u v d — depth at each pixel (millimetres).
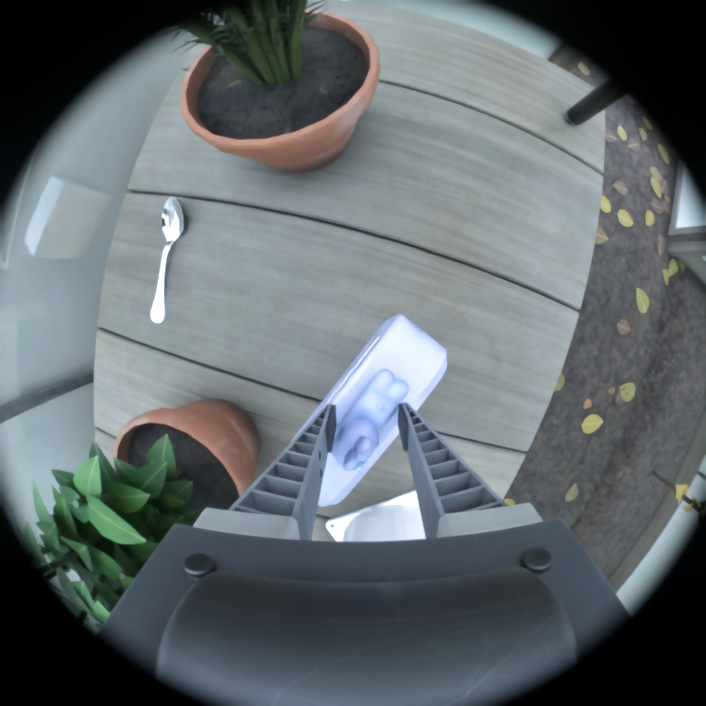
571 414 1094
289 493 102
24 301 299
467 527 70
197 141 296
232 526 72
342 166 302
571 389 1075
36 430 368
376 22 255
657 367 1009
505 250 314
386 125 291
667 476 1059
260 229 317
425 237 315
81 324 455
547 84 263
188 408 283
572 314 323
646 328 1013
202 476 254
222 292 331
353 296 329
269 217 315
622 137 846
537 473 1146
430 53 265
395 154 298
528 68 260
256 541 58
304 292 329
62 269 363
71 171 296
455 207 307
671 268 947
